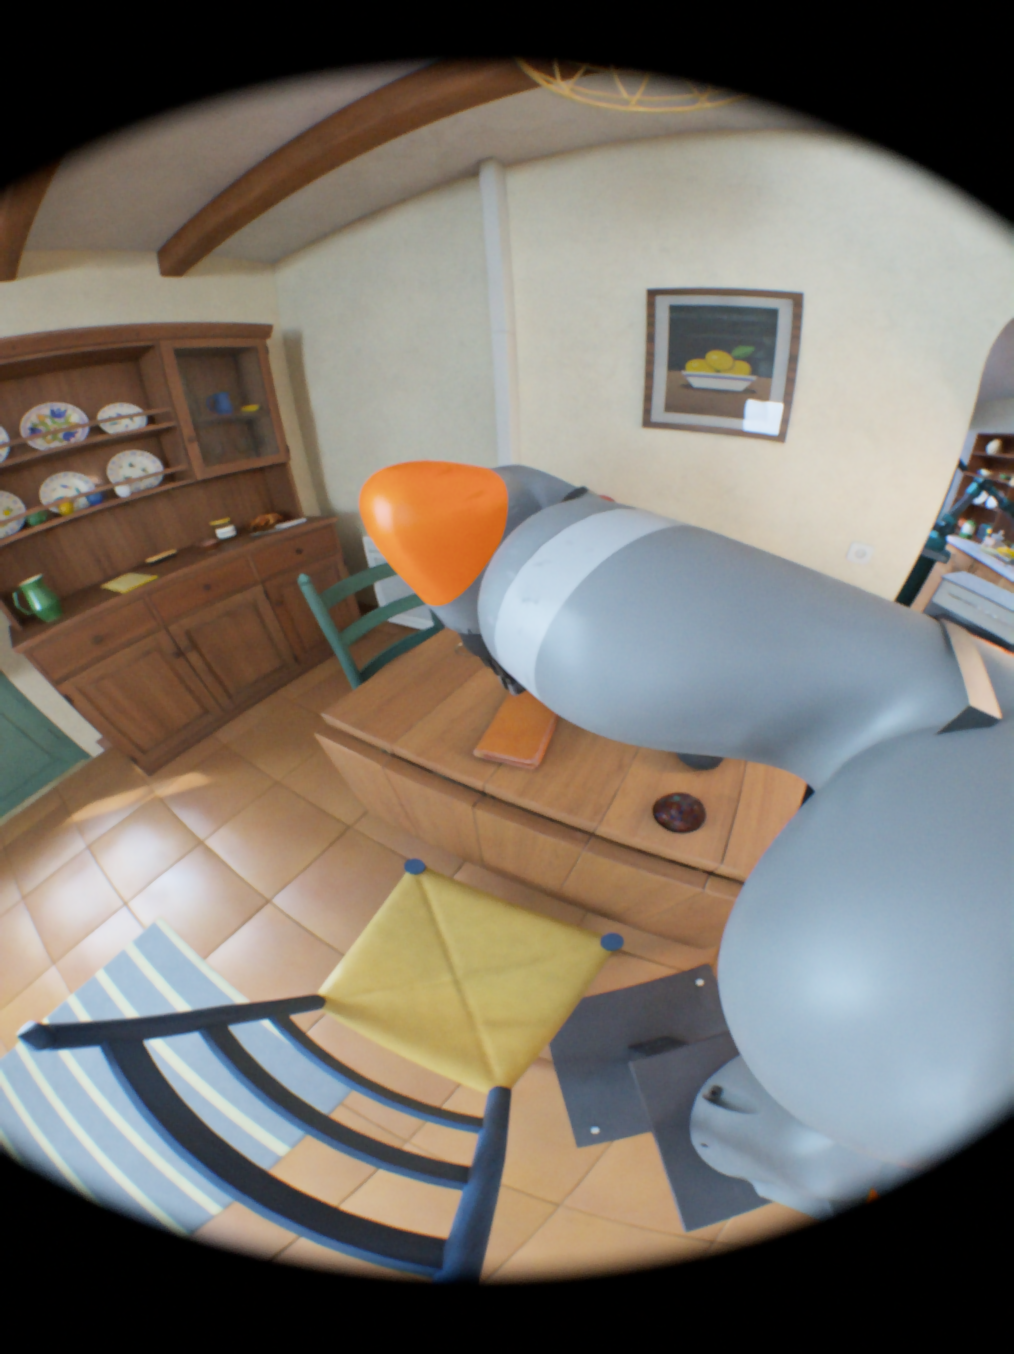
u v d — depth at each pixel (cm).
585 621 14.4
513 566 17.4
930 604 115.0
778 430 87.4
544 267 78.0
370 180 51.1
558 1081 52.4
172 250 62.9
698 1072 26.7
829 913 5.9
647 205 48.2
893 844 6.0
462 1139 39.5
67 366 72.7
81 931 77.6
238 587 151.7
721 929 47.8
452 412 137.1
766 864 9.6
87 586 125.8
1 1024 39.0
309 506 209.0
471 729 65.8
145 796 131.4
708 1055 28.6
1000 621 86.4
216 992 70.0
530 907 97.8
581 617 14.4
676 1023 62.1
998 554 136.9
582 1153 34.3
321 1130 15.6
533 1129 41.5
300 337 133.6
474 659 83.5
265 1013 33.2
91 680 109.1
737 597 12.3
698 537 13.9
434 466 26.1
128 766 145.3
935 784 6.4
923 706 9.3
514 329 99.9
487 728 65.8
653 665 13.2
